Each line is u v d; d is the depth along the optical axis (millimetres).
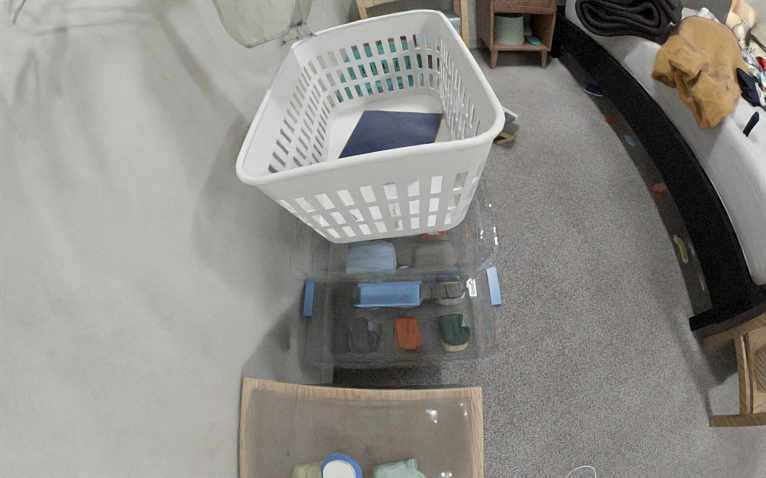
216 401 397
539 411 717
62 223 180
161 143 341
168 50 320
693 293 704
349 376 907
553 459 623
